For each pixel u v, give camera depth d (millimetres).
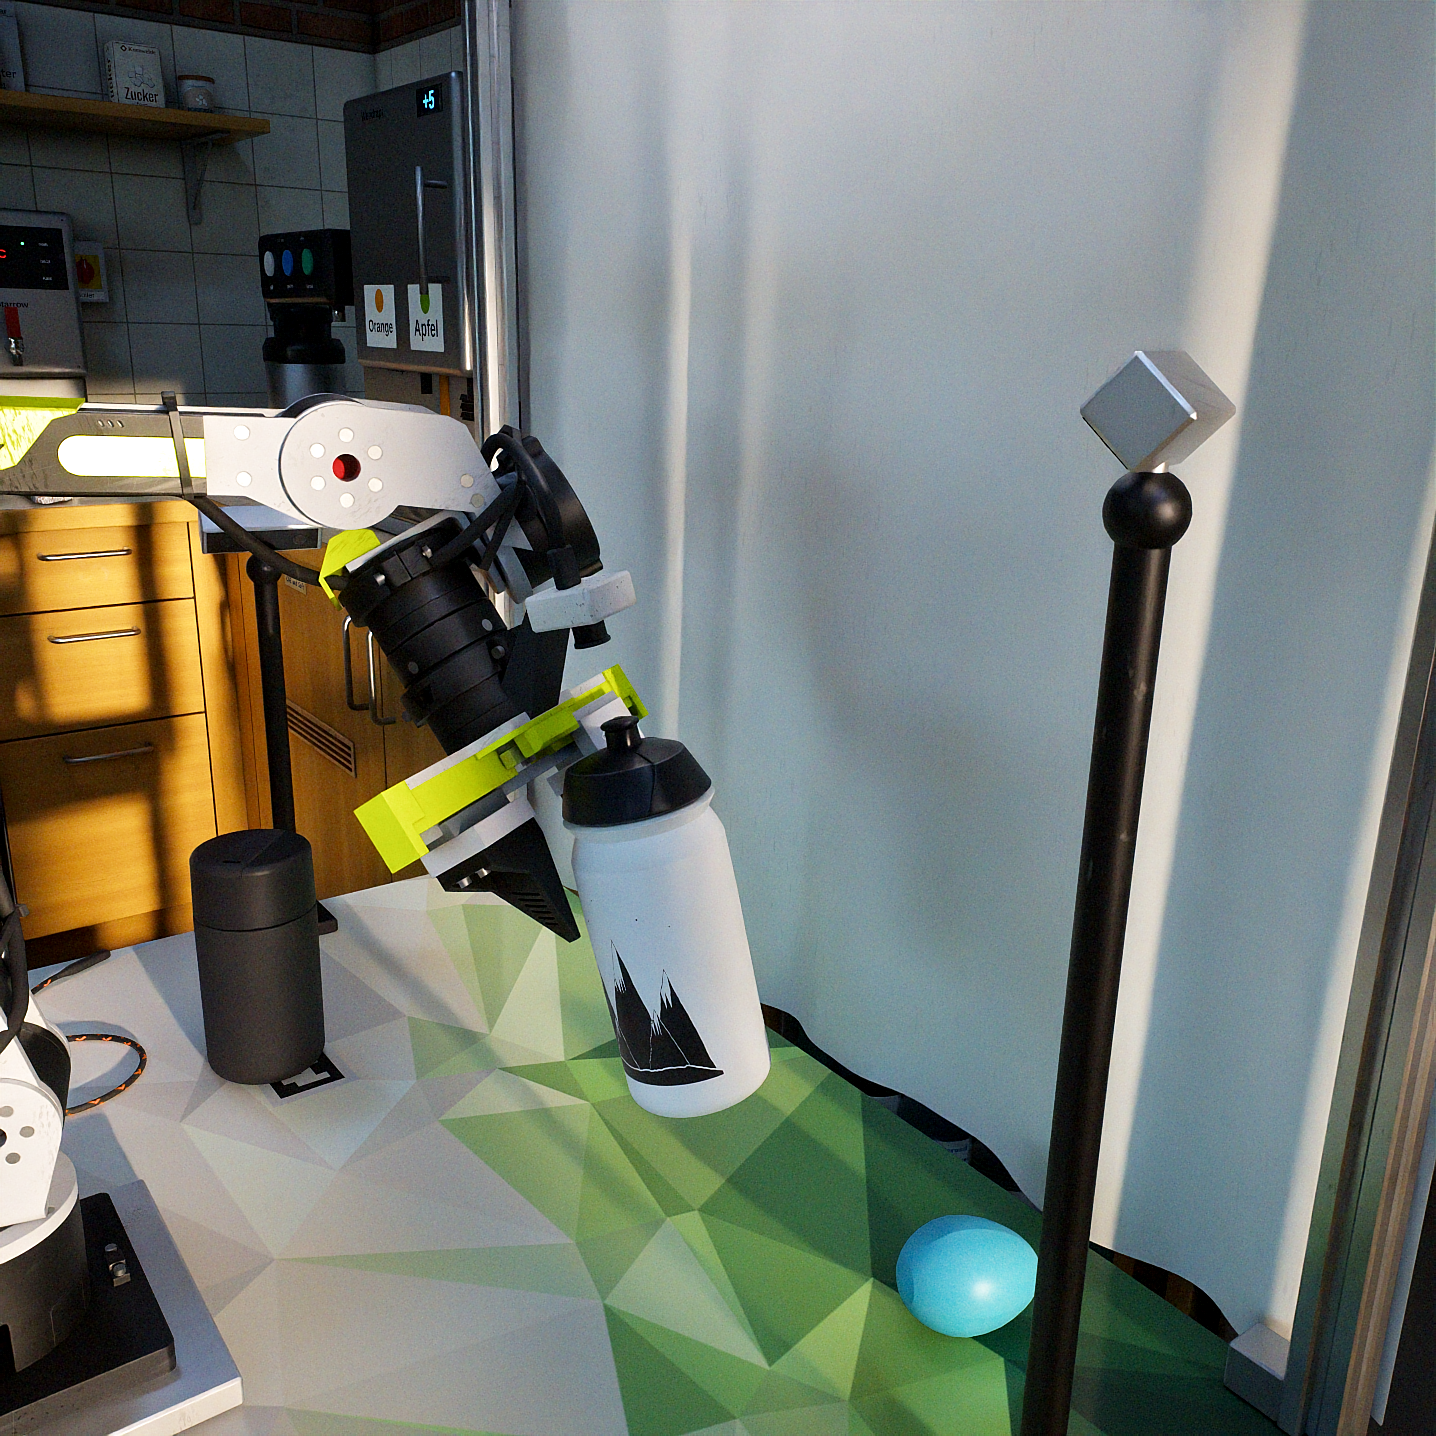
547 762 645
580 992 1041
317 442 566
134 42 2739
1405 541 568
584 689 681
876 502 831
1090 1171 488
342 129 3027
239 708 2571
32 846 2413
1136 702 435
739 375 919
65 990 1028
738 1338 692
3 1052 593
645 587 1071
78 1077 913
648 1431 634
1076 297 699
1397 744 544
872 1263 749
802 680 937
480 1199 796
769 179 865
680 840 590
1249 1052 685
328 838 2269
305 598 2174
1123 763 441
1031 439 737
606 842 590
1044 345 720
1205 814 675
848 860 908
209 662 2525
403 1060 941
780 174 858
